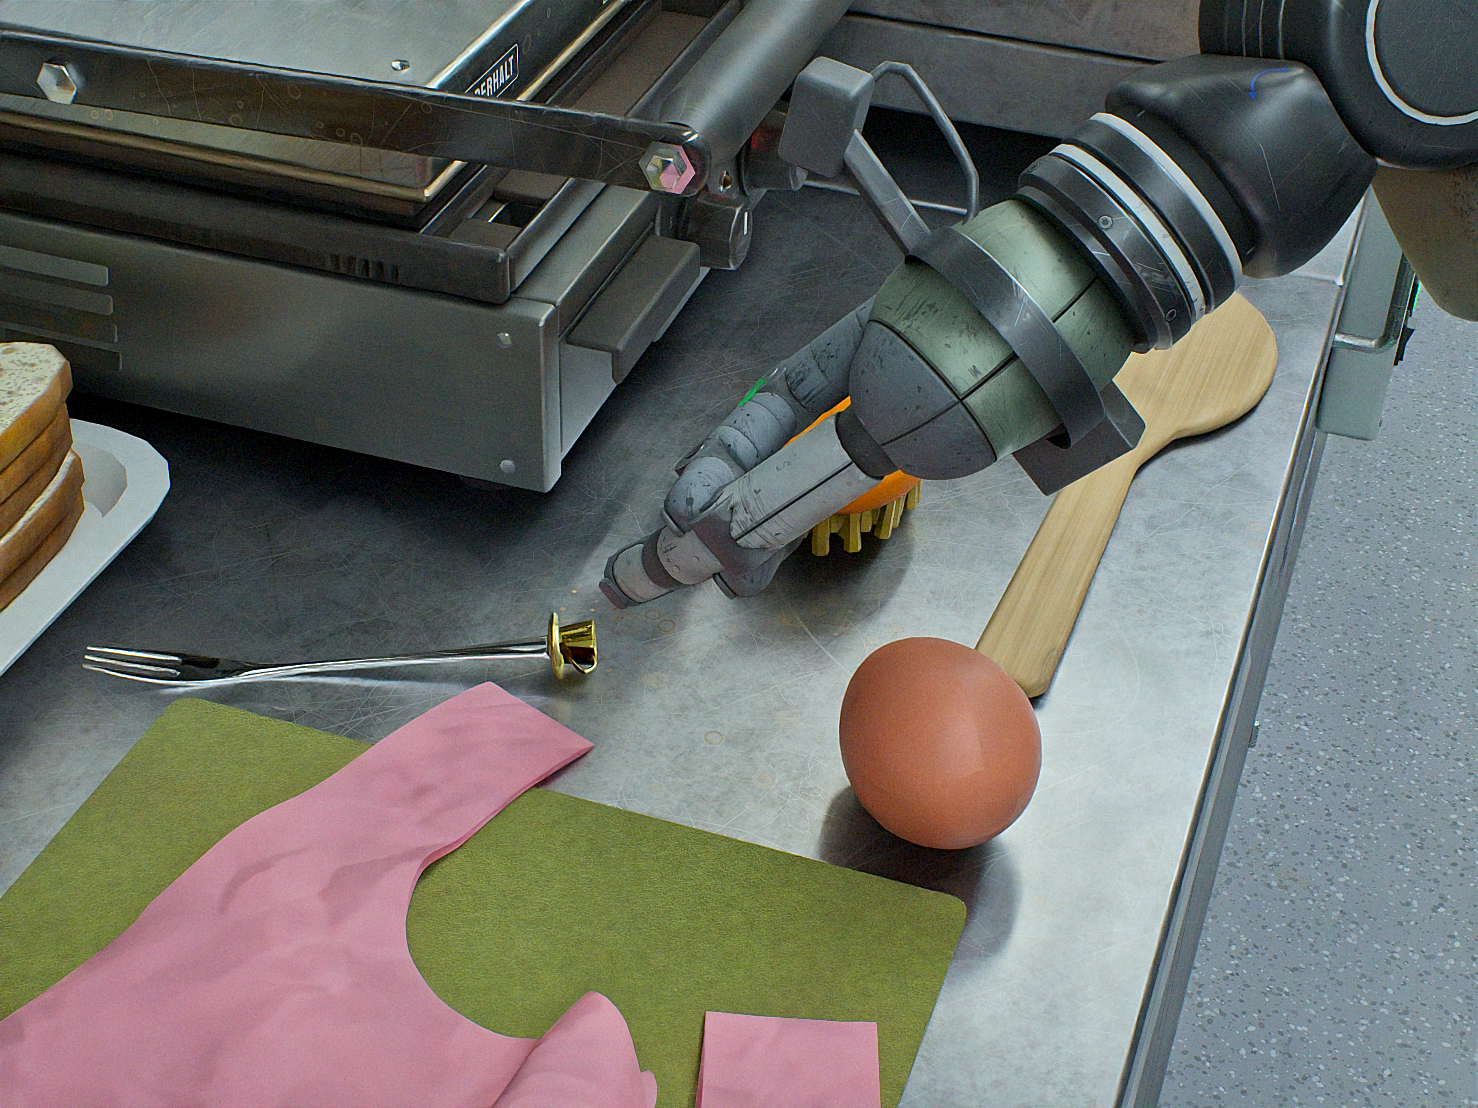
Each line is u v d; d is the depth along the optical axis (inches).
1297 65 21.38
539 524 31.67
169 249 30.85
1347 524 94.53
